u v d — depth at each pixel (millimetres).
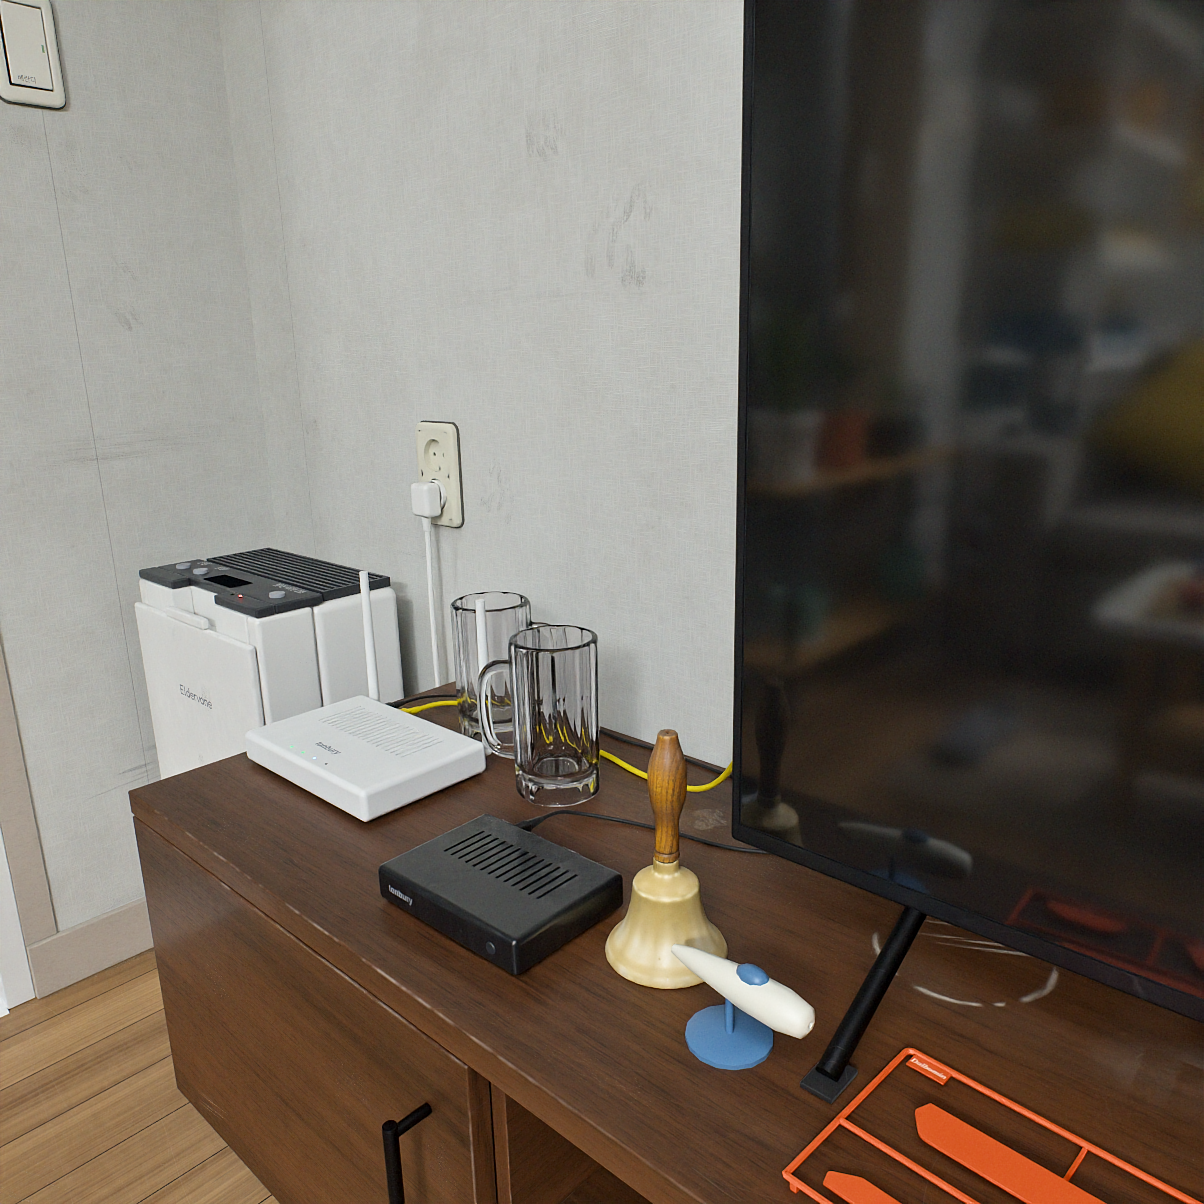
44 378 1200
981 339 484
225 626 1119
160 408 1310
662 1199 478
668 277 871
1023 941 535
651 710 999
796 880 729
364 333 1205
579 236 933
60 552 1247
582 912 659
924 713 549
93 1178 1021
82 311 1220
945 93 472
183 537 1362
